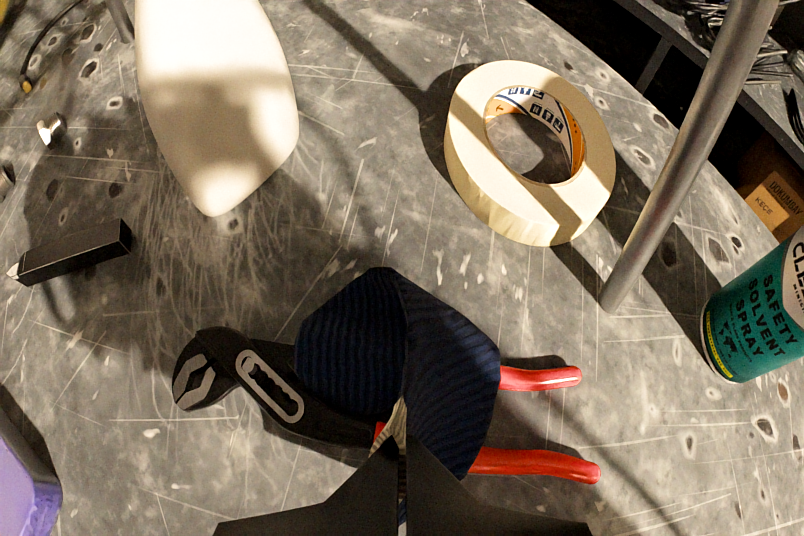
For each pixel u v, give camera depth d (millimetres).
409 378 138
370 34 329
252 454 196
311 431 189
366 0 350
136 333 215
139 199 252
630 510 191
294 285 235
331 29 330
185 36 156
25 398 189
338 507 78
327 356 202
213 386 197
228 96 192
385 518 75
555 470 189
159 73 159
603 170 255
